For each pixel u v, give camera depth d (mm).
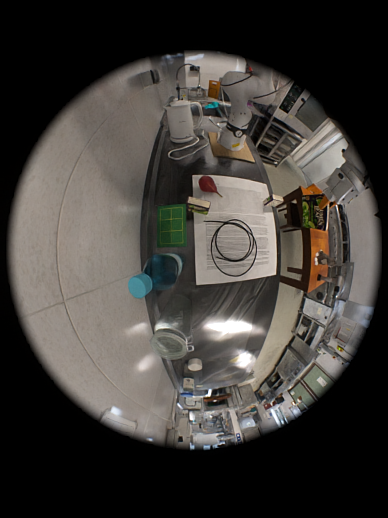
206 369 378
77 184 71
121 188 201
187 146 373
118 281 203
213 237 372
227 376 378
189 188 378
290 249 1258
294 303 1259
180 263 294
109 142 100
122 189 206
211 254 374
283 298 1258
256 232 377
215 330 378
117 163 156
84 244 108
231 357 378
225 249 377
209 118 404
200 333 378
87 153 63
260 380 1258
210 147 378
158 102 192
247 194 377
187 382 318
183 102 154
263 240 377
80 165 62
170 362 364
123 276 227
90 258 122
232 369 378
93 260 130
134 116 122
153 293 353
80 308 79
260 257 377
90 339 73
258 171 378
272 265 377
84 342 58
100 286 141
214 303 378
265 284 378
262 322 378
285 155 874
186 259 378
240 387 939
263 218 377
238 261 372
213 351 378
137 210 305
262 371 1258
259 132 782
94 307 111
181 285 378
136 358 173
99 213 141
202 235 377
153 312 332
